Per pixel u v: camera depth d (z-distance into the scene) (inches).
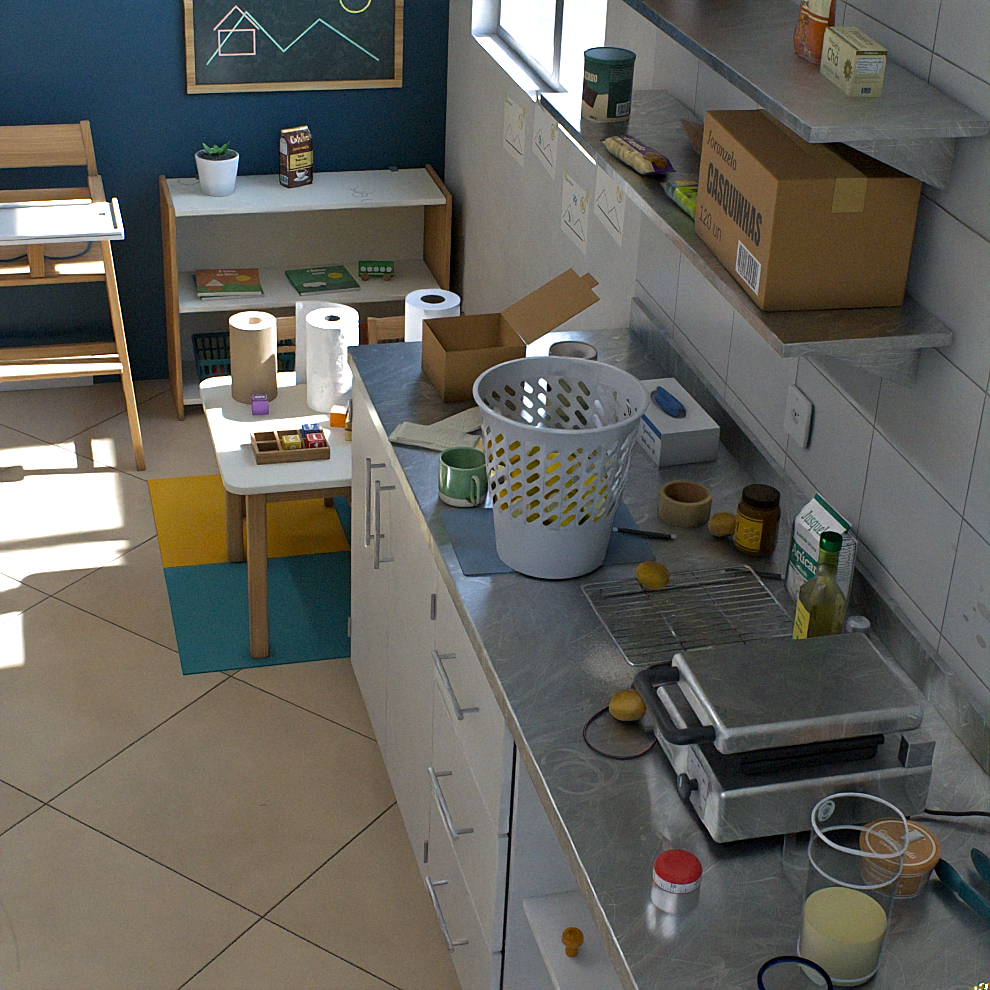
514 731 103.54
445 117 218.01
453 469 123.68
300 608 178.36
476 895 119.05
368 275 217.13
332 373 170.79
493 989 117.57
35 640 171.64
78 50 203.07
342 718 162.65
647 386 137.78
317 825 149.17
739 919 89.07
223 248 217.63
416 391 141.62
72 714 161.38
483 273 206.43
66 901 139.71
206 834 147.53
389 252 223.47
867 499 114.02
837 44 99.43
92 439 209.17
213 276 214.17
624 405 117.88
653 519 124.89
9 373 194.50
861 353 103.76
